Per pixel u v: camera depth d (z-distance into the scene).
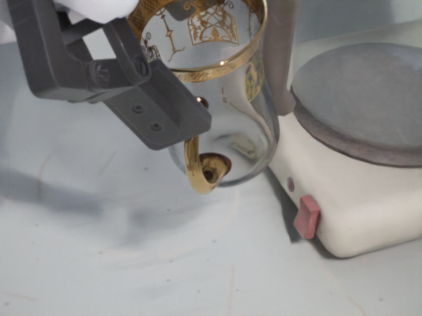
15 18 0.442
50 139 0.745
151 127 0.494
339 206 0.646
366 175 0.666
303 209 0.658
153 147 0.512
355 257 0.673
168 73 0.482
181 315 0.633
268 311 0.638
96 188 0.710
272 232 0.686
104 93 0.465
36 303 0.636
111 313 0.632
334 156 0.678
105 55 0.819
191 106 0.491
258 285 0.652
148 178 0.719
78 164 0.727
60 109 0.769
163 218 0.692
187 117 0.496
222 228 0.687
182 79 0.510
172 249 0.672
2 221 0.684
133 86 0.473
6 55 0.814
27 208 0.694
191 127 0.501
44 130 0.751
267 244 0.678
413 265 0.669
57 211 0.693
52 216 0.689
